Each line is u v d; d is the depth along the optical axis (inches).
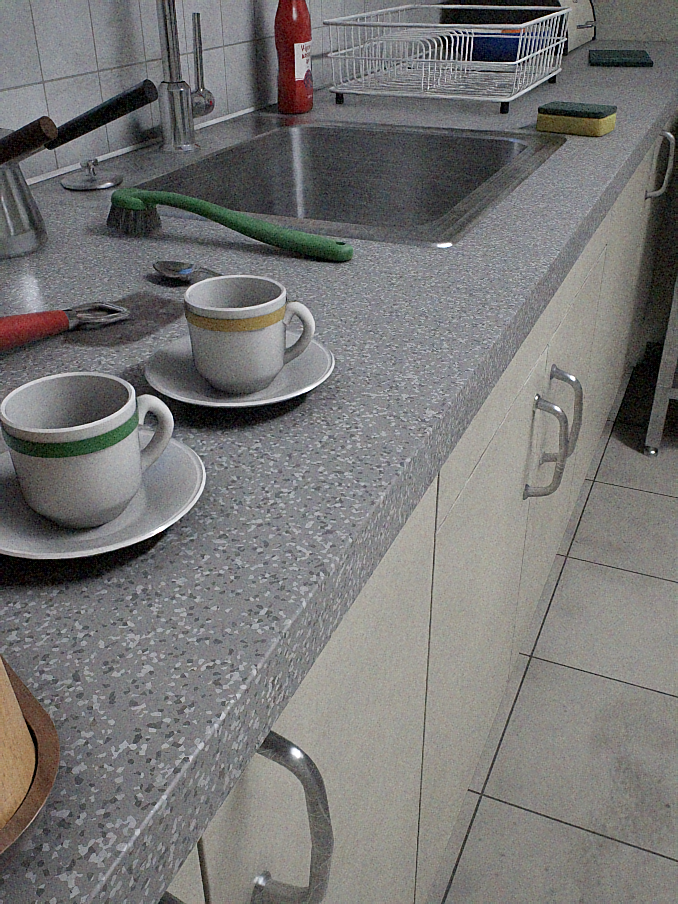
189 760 11.56
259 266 29.02
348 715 23.34
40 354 23.00
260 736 13.61
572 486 65.01
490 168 47.81
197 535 15.92
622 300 72.23
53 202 36.35
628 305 78.55
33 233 30.34
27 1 37.07
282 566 15.10
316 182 52.13
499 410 33.95
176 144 43.92
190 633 13.67
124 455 15.30
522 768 54.96
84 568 15.11
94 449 14.71
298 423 19.57
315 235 29.83
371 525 16.68
